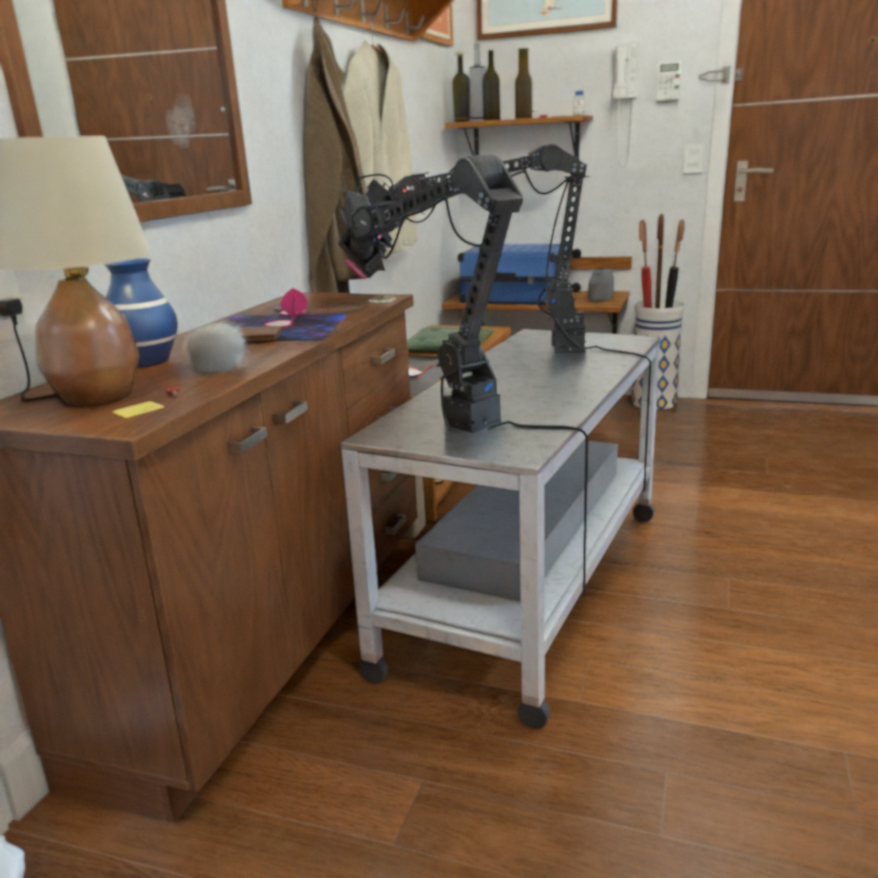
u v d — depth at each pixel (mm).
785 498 2839
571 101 3657
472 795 1624
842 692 1871
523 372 2202
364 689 1950
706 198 3606
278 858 1506
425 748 1753
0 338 1500
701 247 3695
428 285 3660
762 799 1588
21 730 1632
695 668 1971
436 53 3539
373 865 1481
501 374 2194
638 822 1546
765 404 3795
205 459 1471
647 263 3794
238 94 2166
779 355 3750
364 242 1977
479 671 1995
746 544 2540
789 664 1973
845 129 3364
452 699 1901
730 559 2457
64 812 1640
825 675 1930
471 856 1489
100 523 1368
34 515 1412
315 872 1474
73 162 1271
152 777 1560
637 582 2354
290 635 1836
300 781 1682
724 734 1757
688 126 3542
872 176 3391
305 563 1873
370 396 2154
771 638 2074
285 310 2091
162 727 1500
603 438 3472
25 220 1256
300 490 1822
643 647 2059
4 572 1489
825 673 1937
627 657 2023
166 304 1669
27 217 1255
